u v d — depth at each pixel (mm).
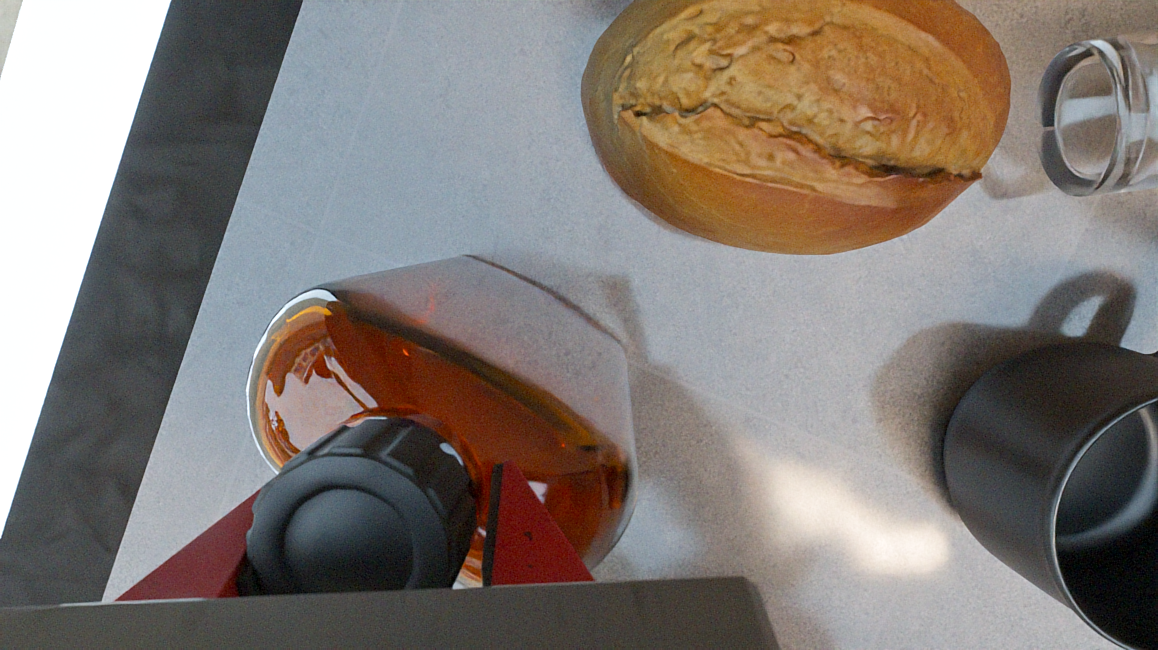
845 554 325
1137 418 303
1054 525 235
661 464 325
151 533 343
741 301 314
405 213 317
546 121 309
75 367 1148
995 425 275
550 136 310
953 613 325
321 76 312
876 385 315
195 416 335
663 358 319
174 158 1097
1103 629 239
